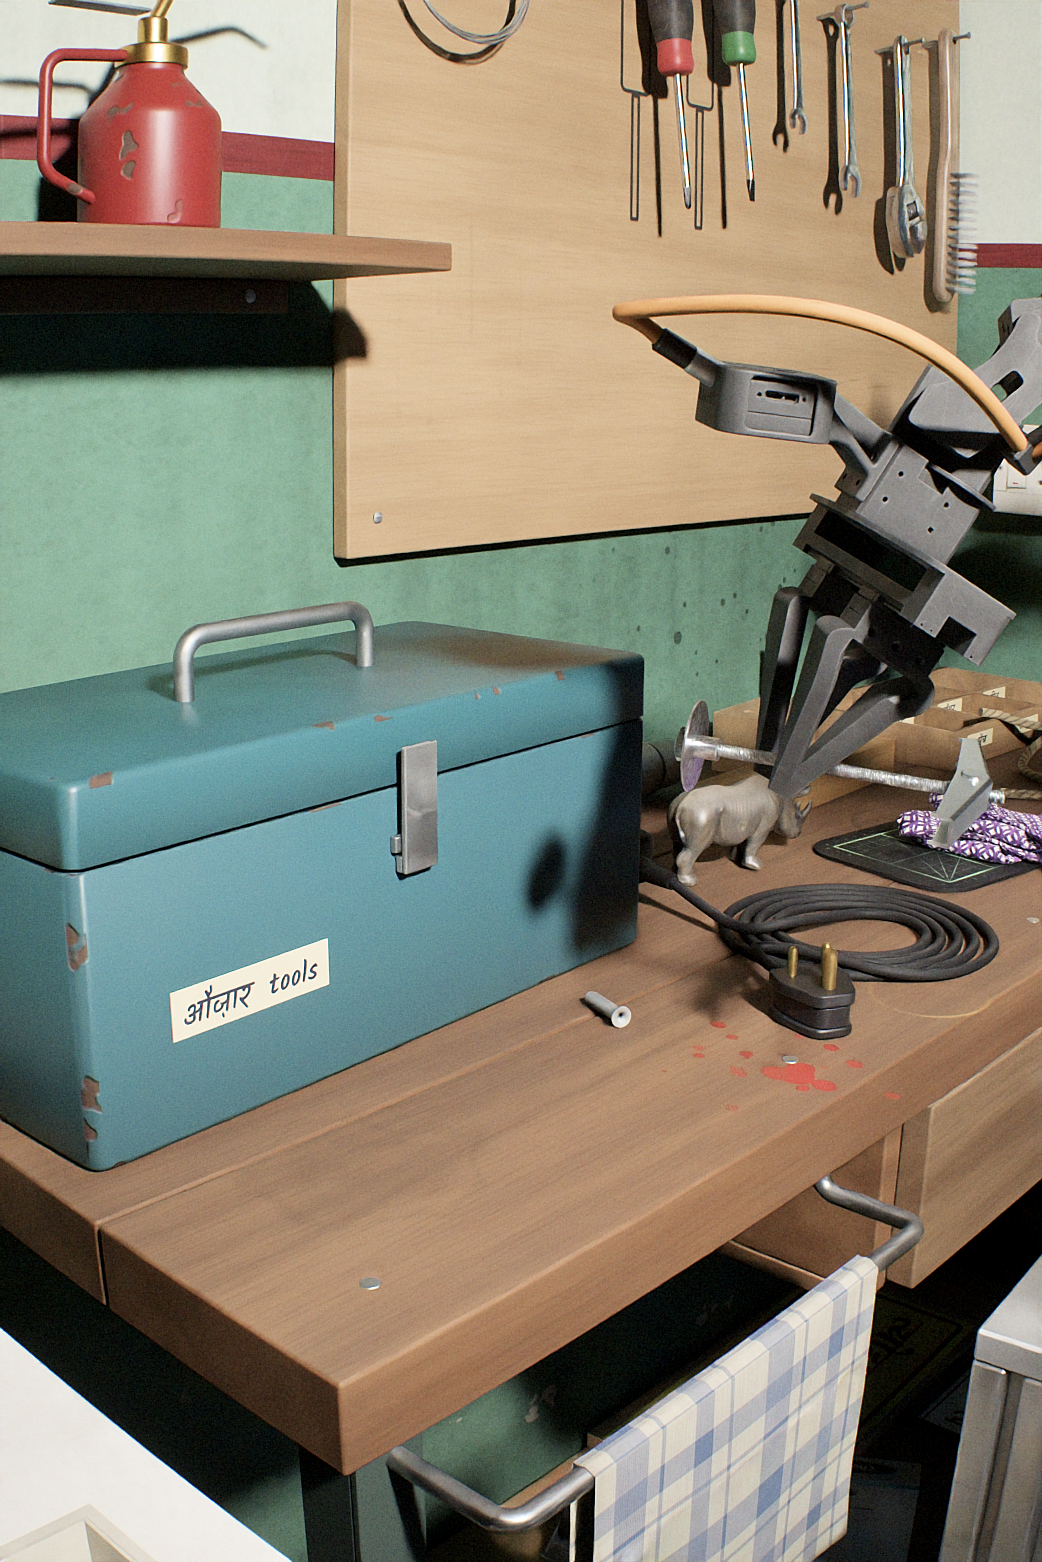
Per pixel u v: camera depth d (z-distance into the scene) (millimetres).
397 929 746
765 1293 1604
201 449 917
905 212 1348
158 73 729
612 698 850
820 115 1297
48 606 859
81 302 815
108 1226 590
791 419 597
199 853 644
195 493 920
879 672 677
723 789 1022
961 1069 811
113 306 831
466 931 786
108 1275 594
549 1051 761
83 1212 600
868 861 1052
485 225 1032
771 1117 693
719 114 1195
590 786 847
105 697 743
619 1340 1415
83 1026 612
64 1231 613
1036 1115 918
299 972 699
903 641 616
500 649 876
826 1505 717
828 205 1327
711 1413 610
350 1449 506
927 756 1315
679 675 1304
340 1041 727
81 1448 470
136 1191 618
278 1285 555
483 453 1070
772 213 1268
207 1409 1046
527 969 830
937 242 1426
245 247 748
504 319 1062
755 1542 662
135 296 840
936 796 1088
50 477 844
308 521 988
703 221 1203
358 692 757
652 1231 617
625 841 881
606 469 1168
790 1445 670
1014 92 1452
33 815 603
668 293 1186
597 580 1206
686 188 1102
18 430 824
